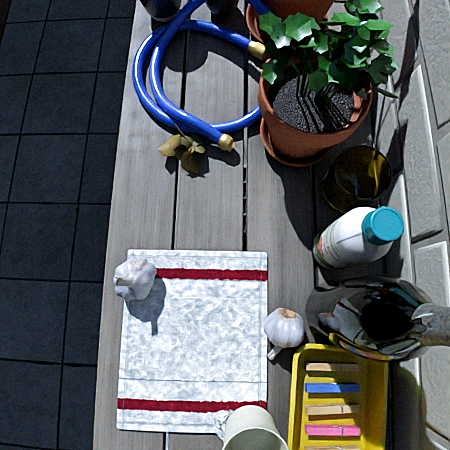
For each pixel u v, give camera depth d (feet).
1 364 3.770
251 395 1.415
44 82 4.619
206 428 1.385
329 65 1.101
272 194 1.635
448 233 1.116
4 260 4.051
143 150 1.687
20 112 4.517
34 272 4.019
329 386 1.390
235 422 1.271
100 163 4.338
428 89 1.236
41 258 4.058
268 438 1.365
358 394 1.418
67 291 3.977
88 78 4.628
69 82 4.615
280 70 1.158
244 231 3.299
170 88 1.767
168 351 1.459
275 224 1.602
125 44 4.754
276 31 1.030
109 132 4.444
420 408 1.228
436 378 1.126
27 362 3.787
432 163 1.205
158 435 1.393
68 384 3.732
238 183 1.648
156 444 1.384
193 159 1.652
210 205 1.623
